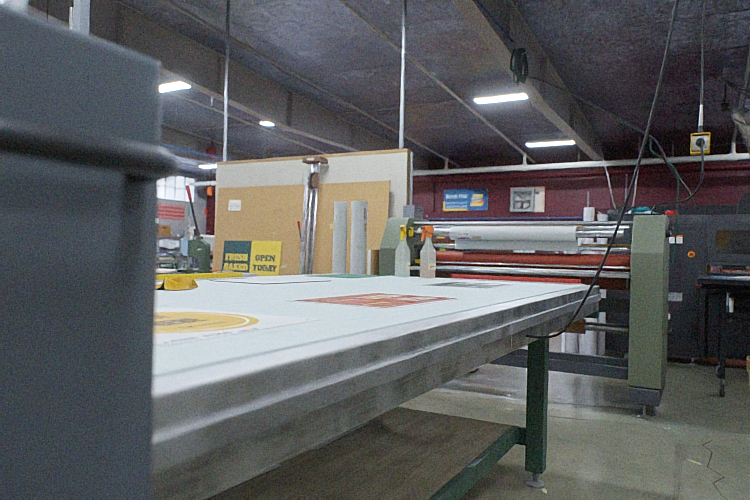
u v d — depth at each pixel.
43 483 0.424
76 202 0.442
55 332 0.429
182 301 1.505
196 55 9.277
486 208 16.319
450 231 4.688
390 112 12.325
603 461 3.067
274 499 1.865
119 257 0.475
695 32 7.932
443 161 16.800
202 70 9.393
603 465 3.008
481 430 2.652
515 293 2.154
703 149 4.062
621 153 14.665
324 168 6.935
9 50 0.397
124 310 0.480
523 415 3.911
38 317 0.418
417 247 4.980
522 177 15.706
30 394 0.414
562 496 2.605
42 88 0.417
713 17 7.491
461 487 2.075
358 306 1.475
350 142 13.341
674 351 6.019
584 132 12.431
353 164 6.742
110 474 0.472
